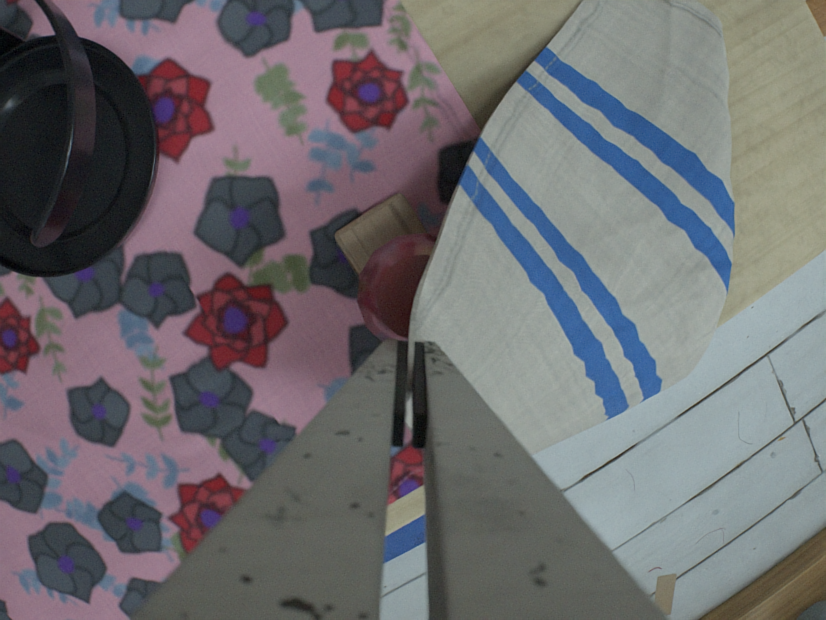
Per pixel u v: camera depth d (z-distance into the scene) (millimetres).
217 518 203
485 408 82
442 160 193
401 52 188
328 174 191
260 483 57
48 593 203
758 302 1149
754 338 1158
